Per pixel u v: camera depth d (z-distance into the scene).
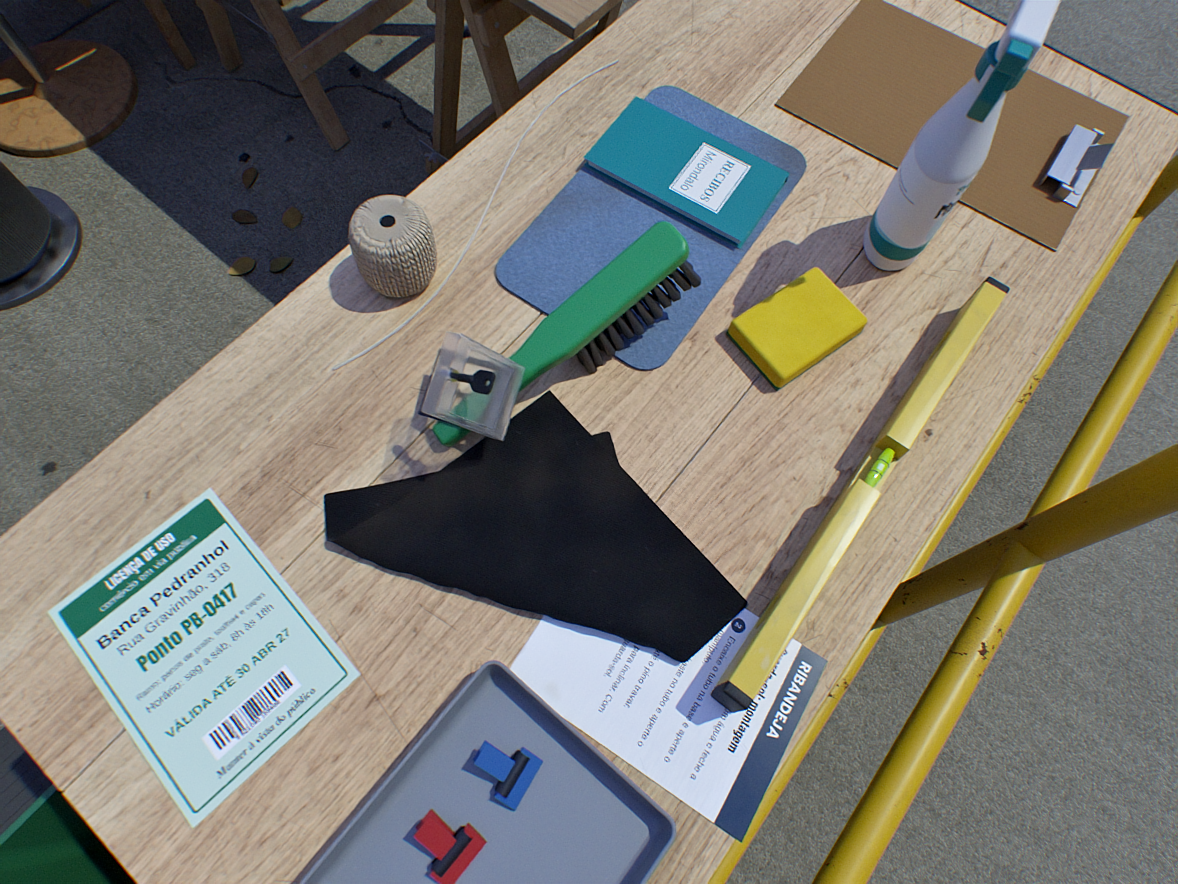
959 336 0.633
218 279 1.542
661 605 0.579
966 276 0.723
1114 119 0.811
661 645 0.557
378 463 0.625
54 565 0.582
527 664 0.562
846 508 0.566
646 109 0.778
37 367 1.447
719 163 0.750
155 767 0.524
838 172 0.772
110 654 0.554
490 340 0.677
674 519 0.613
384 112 1.746
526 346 0.610
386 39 1.845
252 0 1.410
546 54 1.841
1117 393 0.850
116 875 0.993
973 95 0.560
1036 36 0.484
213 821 0.513
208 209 1.615
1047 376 1.510
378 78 1.790
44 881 0.889
